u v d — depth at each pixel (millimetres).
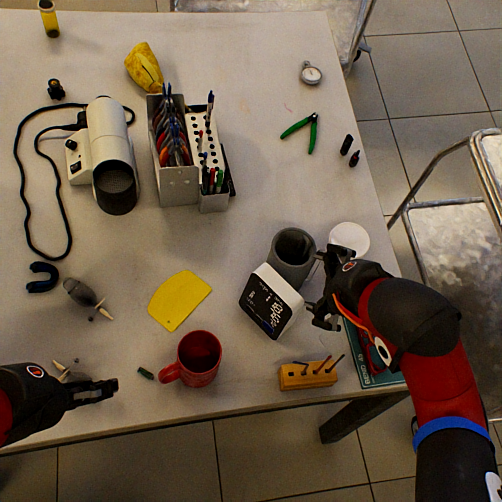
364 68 2579
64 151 1289
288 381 1076
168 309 1155
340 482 1793
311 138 1388
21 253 1170
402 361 755
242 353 1137
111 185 1137
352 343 1175
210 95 1191
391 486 1809
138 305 1153
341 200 1331
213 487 1738
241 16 1544
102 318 1132
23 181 1235
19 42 1403
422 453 697
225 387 1104
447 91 2579
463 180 2374
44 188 1242
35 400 757
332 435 1694
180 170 1146
